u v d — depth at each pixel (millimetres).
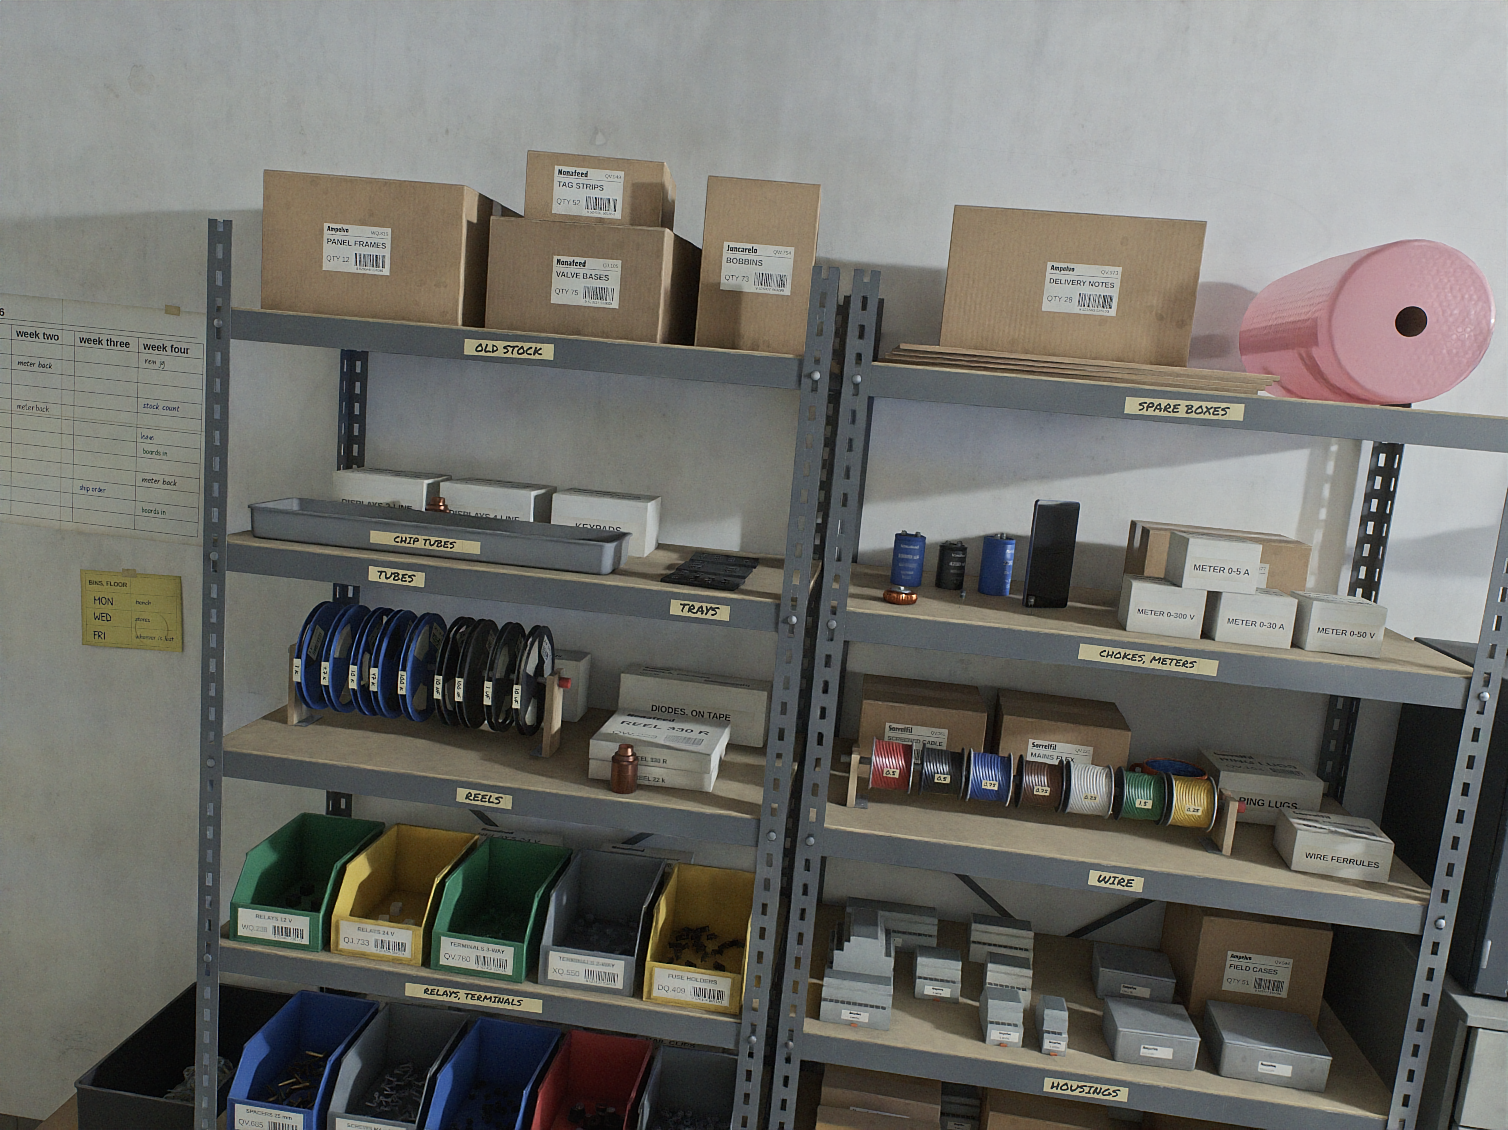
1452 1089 1620
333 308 1703
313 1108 1876
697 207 2032
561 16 2014
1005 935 1989
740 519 2102
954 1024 1782
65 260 2187
